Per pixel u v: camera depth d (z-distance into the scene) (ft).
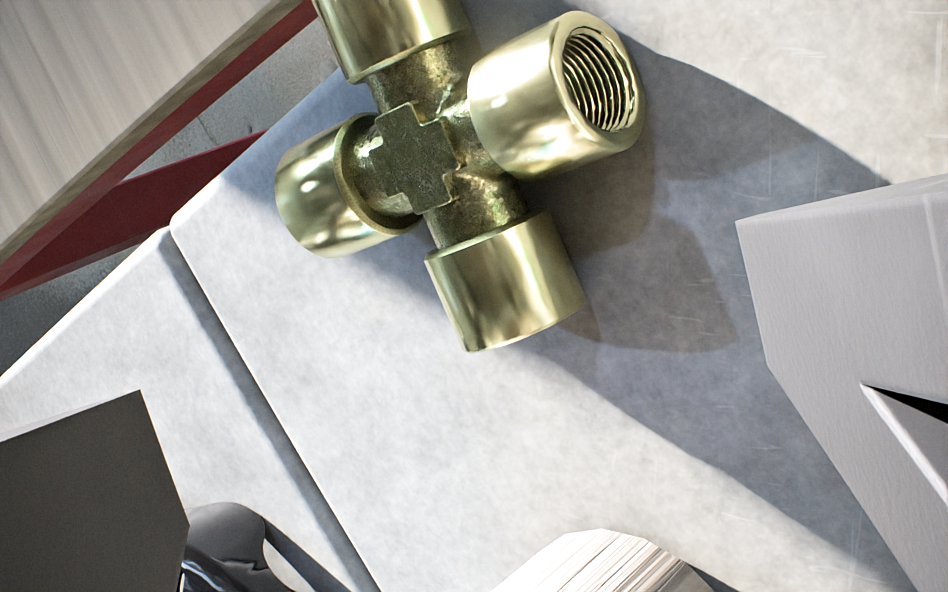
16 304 6.101
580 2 0.679
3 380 1.168
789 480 0.706
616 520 0.789
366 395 0.880
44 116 1.488
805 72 0.619
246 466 0.987
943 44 0.574
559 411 0.785
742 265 0.677
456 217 0.697
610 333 0.743
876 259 0.204
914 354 0.200
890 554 0.683
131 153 1.541
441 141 0.678
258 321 0.920
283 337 0.910
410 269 0.816
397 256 0.819
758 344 0.688
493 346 0.700
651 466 0.759
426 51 0.686
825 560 0.710
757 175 0.654
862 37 0.596
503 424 0.816
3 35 1.484
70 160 1.486
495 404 0.814
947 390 0.190
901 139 0.602
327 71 4.401
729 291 0.687
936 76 0.581
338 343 0.879
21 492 0.224
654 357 0.731
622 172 0.701
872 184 0.619
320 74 4.437
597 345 0.751
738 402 0.708
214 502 1.029
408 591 0.927
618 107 0.667
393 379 0.859
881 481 0.232
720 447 0.725
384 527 0.917
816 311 0.243
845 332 0.230
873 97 0.603
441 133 0.677
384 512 0.912
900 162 0.606
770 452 0.707
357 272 0.845
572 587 0.728
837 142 0.622
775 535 0.724
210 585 0.938
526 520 0.833
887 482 0.229
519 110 0.636
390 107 0.696
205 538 0.969
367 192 0.728
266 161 0.859
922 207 0.181
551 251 0.702
